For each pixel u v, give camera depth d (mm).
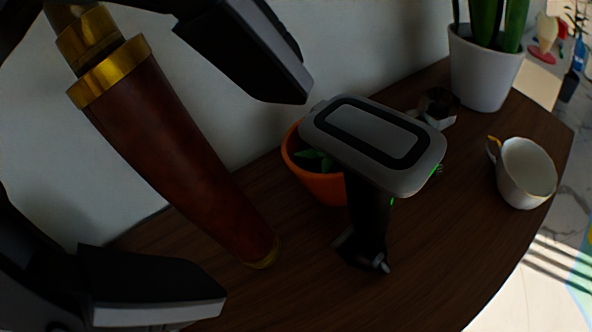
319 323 203
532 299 455
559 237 526
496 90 260
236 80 66
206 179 153
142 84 100
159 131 116
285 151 260
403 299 193
